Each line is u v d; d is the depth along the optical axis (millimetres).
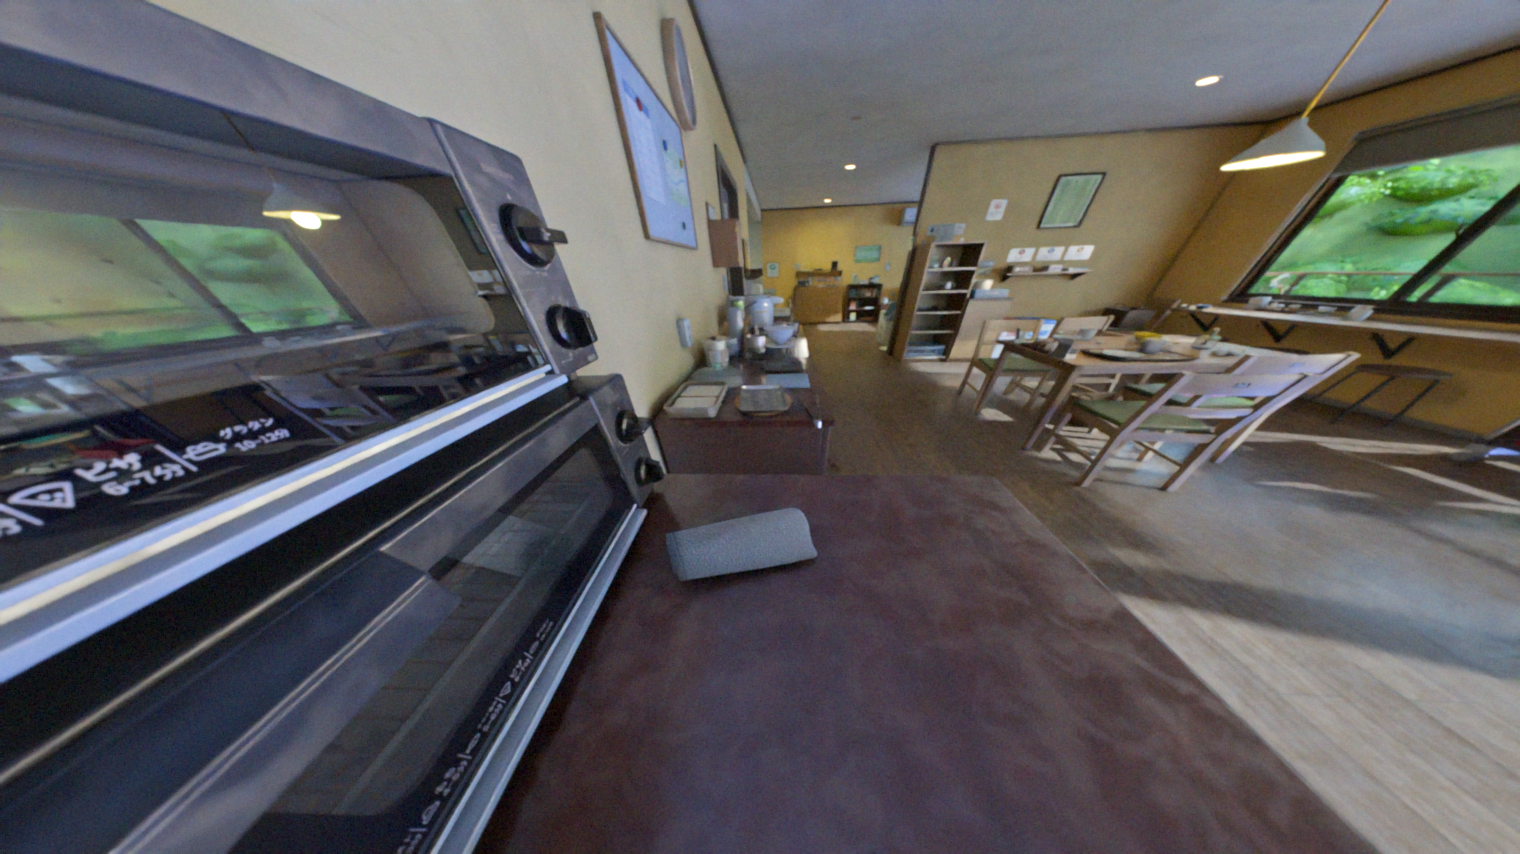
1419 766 772
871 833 165
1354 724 844
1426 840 676
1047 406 1914
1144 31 1658
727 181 2378
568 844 165
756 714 211
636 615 275
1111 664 229
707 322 1702
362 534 131
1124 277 3712
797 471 1046
